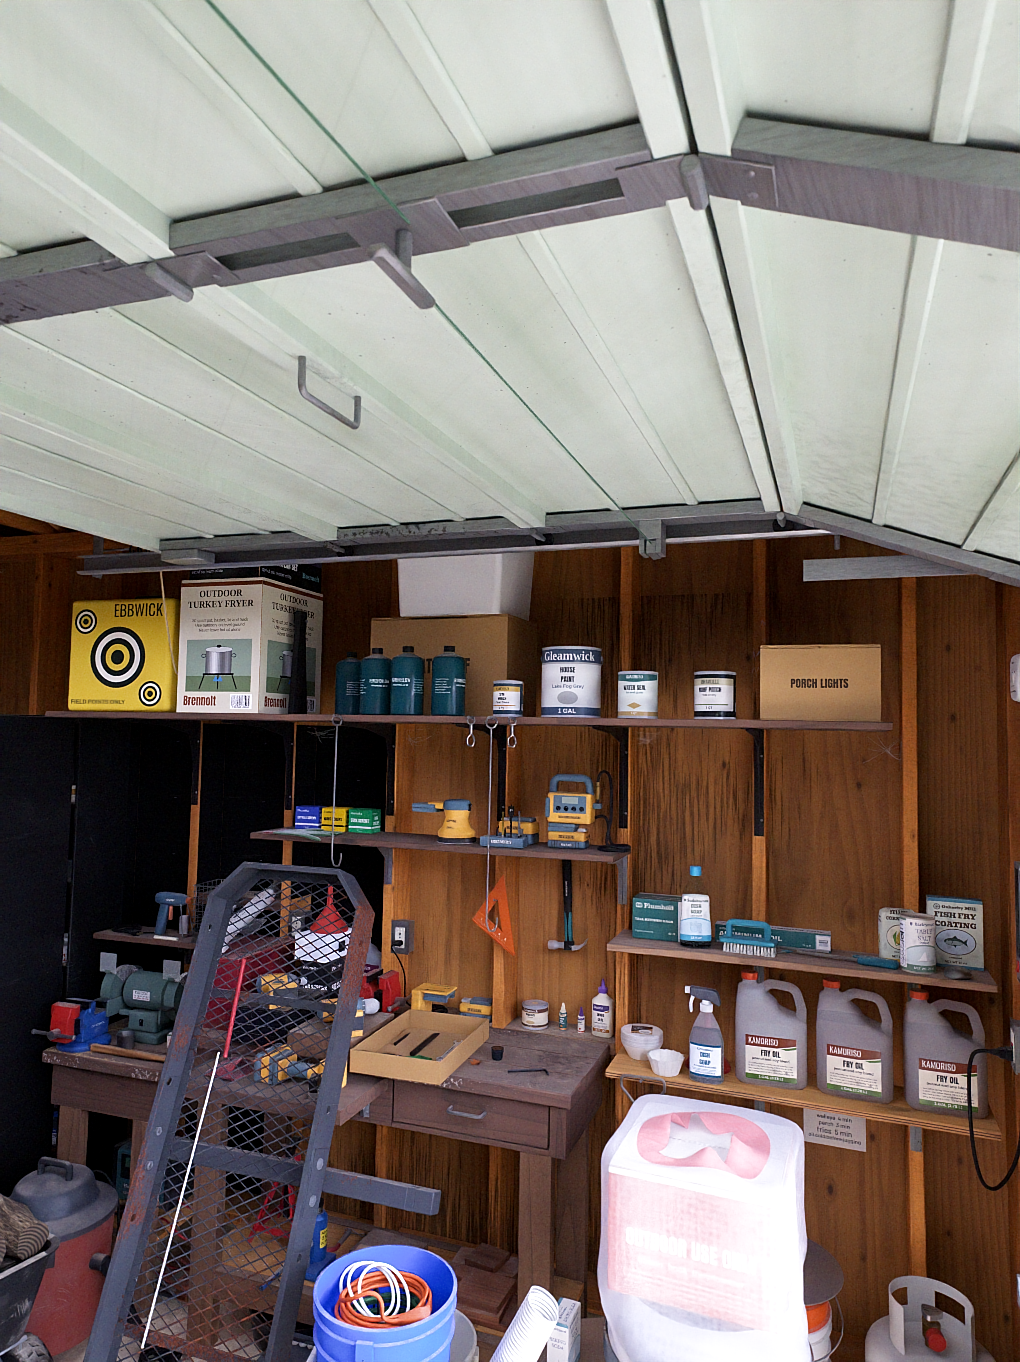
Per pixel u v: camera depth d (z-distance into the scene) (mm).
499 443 1565
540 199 822
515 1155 3044
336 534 2225
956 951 2434
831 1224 2701
